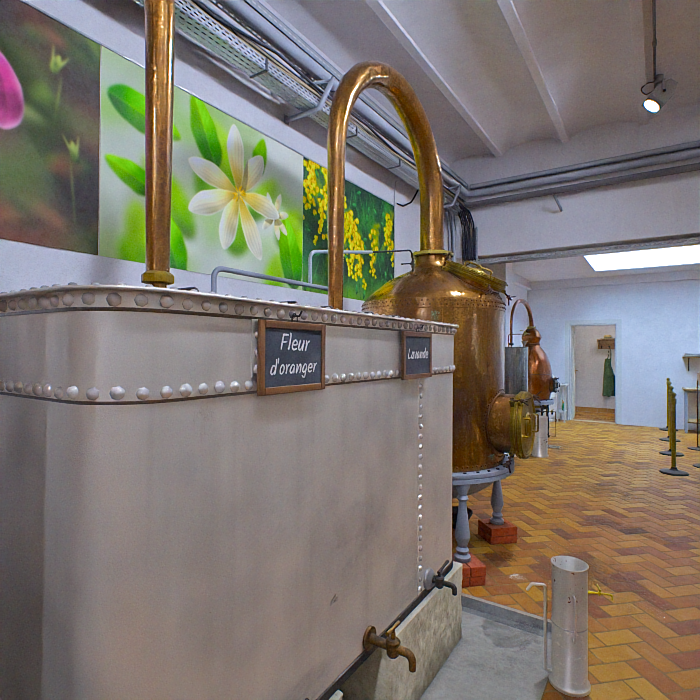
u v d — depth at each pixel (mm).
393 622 1822
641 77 4380
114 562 938
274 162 3571
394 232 5174
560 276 9595
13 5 2126
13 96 2125
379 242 4914
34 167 2197
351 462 1583
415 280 3237
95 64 2435
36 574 1026
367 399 1671
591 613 2631
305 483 1377
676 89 4752
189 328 1032
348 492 1568
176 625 1008
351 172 4475
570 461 6243
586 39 4012
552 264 8265
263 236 3470
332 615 1490
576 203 5670
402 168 4729
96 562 935
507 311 7422
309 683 1392
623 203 5397
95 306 932
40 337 1020
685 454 6709
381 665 1776
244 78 3319
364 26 3841
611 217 5462
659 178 5208
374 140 4240
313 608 1408
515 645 2341
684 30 3884
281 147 3637
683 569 3169
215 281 2196
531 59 4119
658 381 9104
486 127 5485
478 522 3747
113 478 939
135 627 950
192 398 1038
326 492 1464
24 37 2163
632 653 2286
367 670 1811
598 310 9691
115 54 2525
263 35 3080
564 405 9614
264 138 3480
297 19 3718
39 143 2215
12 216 2122
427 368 2049
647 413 9198
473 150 6237
